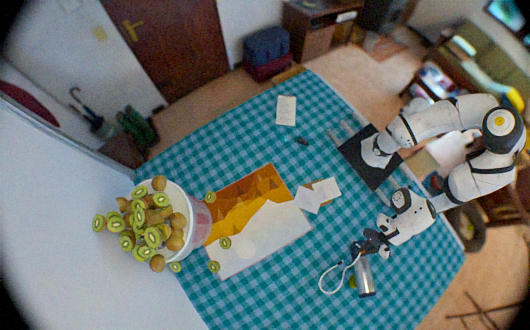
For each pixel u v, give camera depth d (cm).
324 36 192.3
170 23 130.0
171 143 185.4
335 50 240.3
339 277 73.3
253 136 98.2
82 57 100.8
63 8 67.1
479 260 134.4
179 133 189.6
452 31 195.3
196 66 186.7
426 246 76.2
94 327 25.5
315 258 76.7
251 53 177.9
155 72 159.3
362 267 65.7
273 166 91.8
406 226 50.4
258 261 76.0
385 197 84.2
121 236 48.7
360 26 243.7
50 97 99.4
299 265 75.7
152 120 196.5
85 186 51.1
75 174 48.5
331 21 192.1
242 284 72.6
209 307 68.4
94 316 27.5
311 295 70.7
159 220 47.3
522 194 101.7
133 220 48.5
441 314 118.7
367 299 68.8
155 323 43.2
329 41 211.7
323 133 99.0
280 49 190.3
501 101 167.4
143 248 45.7
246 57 190.3
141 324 38.3
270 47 179.9
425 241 77.1
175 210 56.2
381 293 69.4
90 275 34.2
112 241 50.3
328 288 71.6
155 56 146.1
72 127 117.8
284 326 65.7
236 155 94.3
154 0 106.6
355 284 67.3
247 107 104.9
